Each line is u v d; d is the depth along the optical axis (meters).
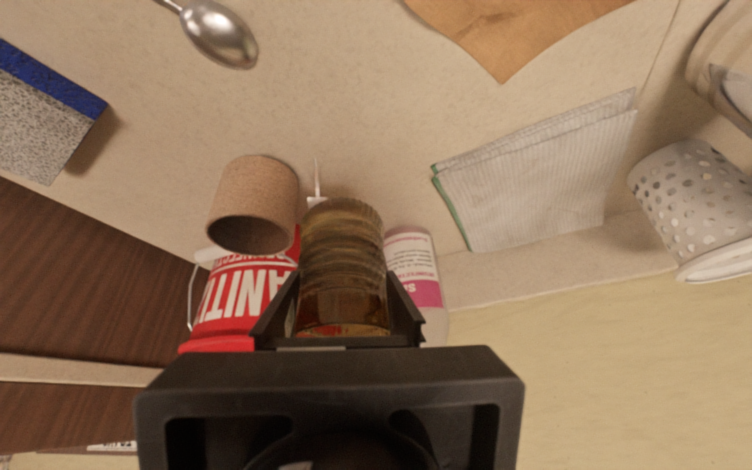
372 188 0.341
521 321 0.435
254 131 0.260
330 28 0.192
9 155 0.221
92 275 0.361
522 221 0.402
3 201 0.299
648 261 0.384
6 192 0.303
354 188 0.339
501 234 0.422
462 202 0.358
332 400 0.069
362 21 0.190
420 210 0.386
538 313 0.431
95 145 0.257
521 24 0.191
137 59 0.198
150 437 0.065
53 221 0.336
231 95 0.228
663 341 0.358
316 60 0.210
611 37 0.207
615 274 0.392
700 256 0.256
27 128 0.202
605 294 0.409
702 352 0.338
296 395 0.068
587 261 0.414
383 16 0.188
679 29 0.203
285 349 0.092
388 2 0.182
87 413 0.319
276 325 0.111
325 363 0.079
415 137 0.280
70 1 0.166
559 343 0.402
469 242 0.440
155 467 0.066
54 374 0.299
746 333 0.331
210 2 0.171
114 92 0.217
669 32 0.205
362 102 0.243
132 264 0.411
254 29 0.189
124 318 0.383
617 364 0.365
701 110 0.269
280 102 0.237
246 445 0.082
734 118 0.199
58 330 0.316
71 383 0.313
